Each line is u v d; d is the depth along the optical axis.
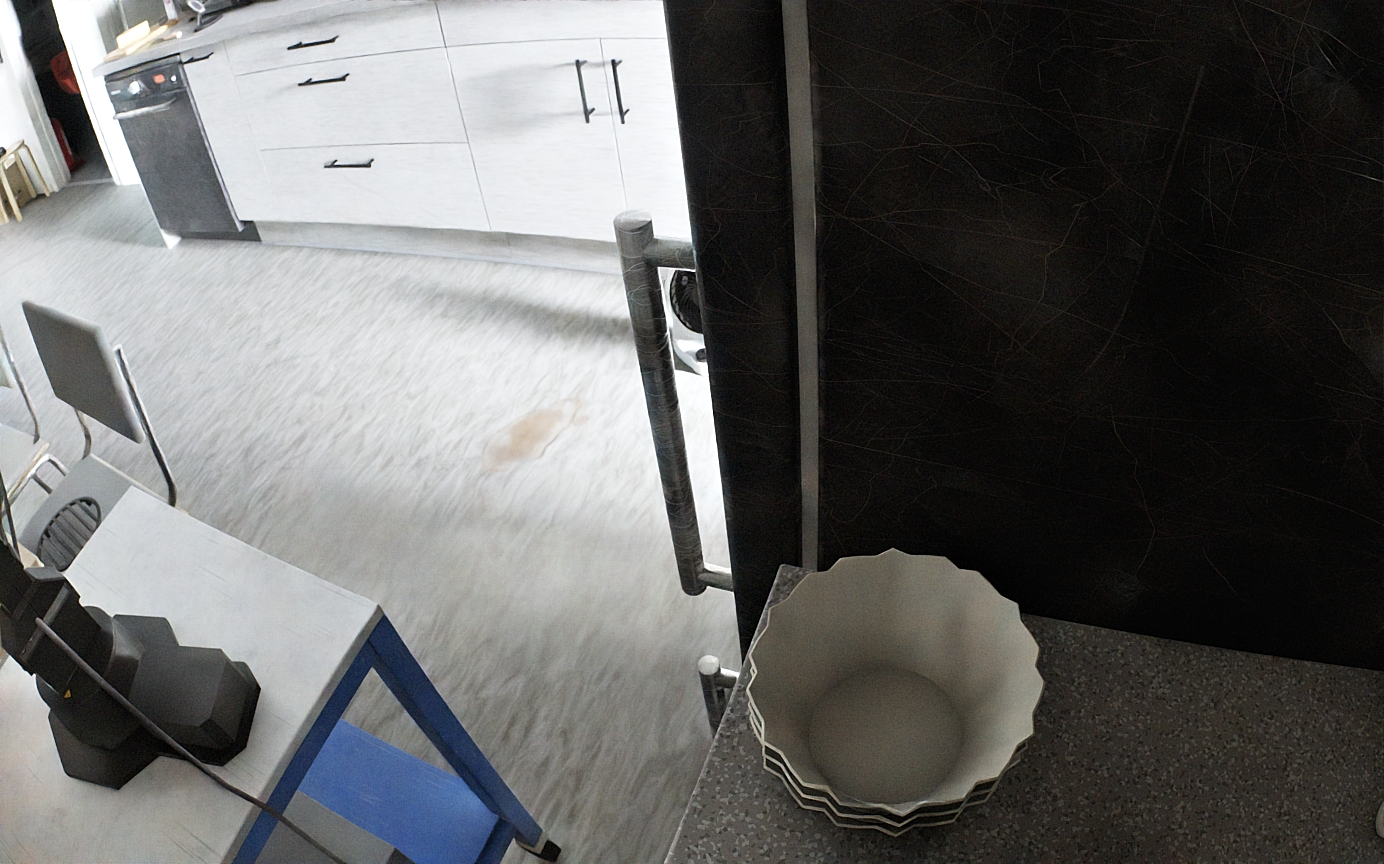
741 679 0.465
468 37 1.892
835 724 0.408
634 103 1.894
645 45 1.773
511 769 1.372
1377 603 0.386
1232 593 0.430
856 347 0.414
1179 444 0.377
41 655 0.571
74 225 3.507
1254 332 0.318
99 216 3.493
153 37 2.339
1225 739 0.389
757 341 0.434
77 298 2.861
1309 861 0.322
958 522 0.474
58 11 2.937
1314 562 0.388
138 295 2.750
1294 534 0.382
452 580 1.675
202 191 2.634
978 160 0.321
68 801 0.593
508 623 1.591
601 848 1.260
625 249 0.466
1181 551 0.424
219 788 0.617
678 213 2.081
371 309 2.404
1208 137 0.271
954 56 0.294
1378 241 0.259
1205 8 0.236
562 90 1.928
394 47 1.974
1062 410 0.393
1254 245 0.291
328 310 2.435
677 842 0.399
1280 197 0.271
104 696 0.609
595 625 1.573
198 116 2.377
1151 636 0.447
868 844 0.388
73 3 2.888
